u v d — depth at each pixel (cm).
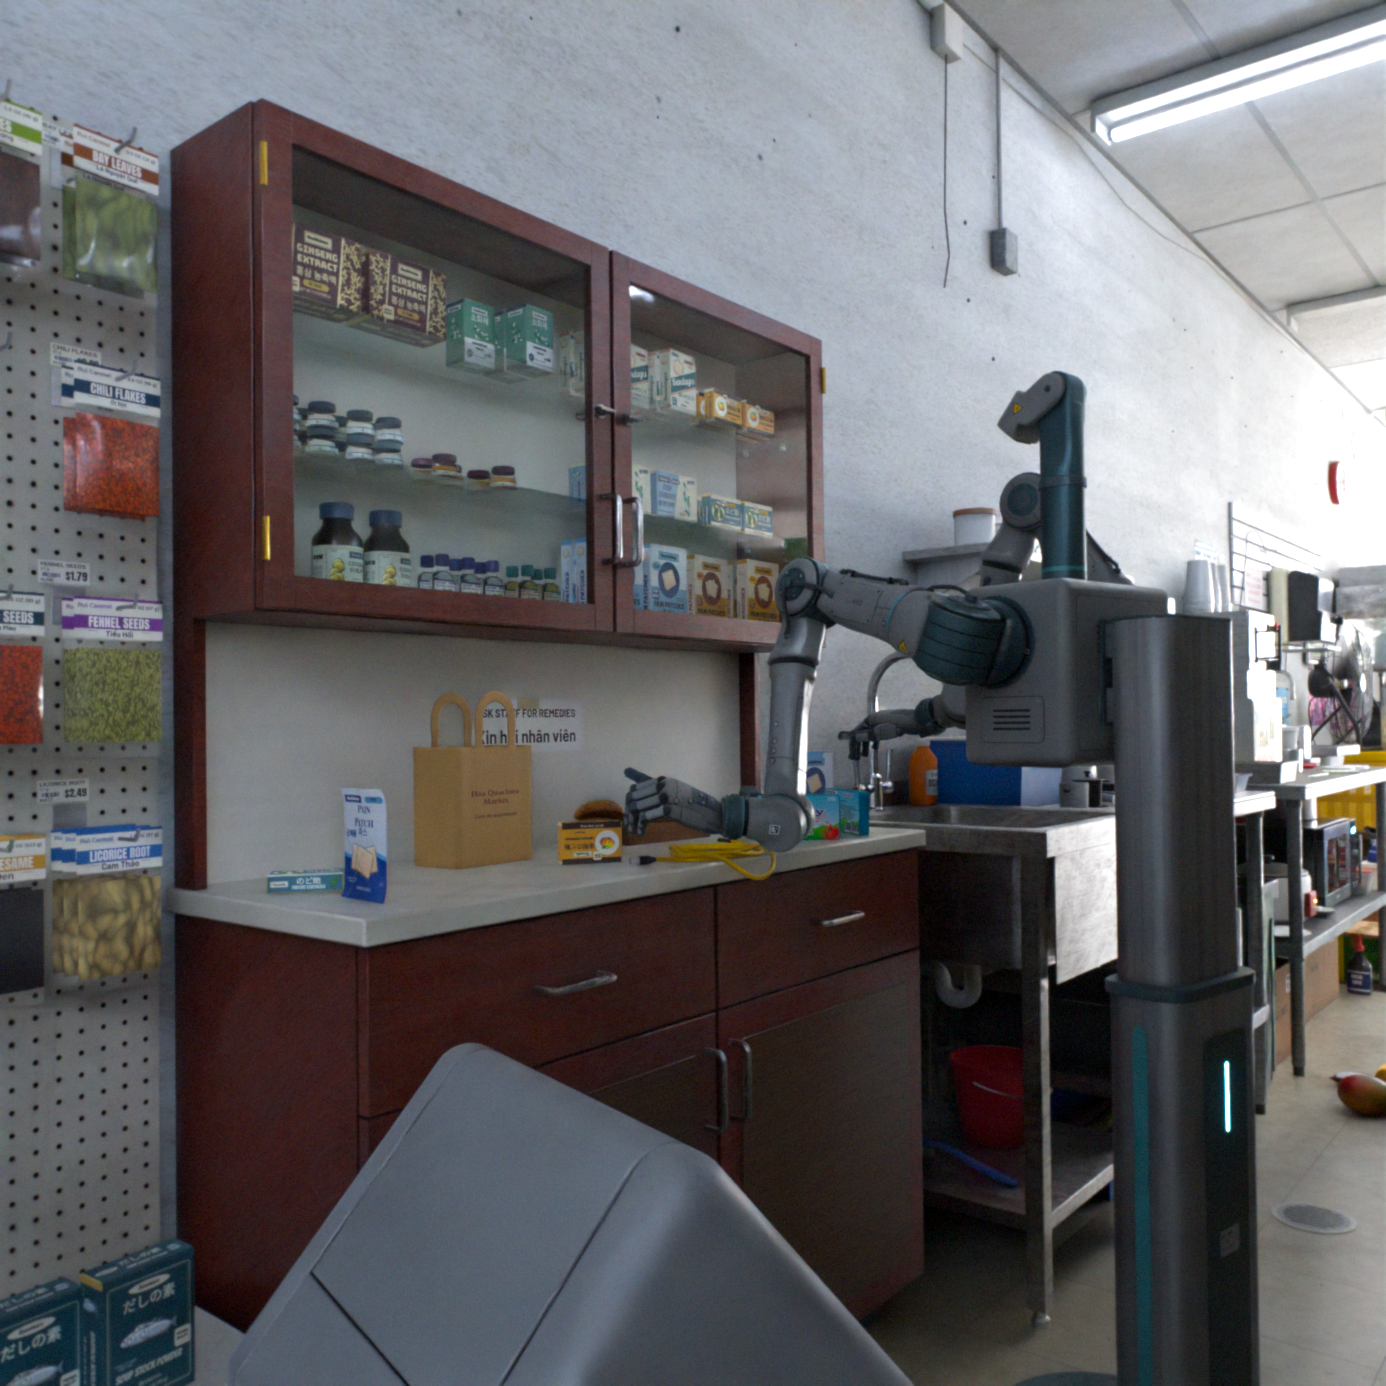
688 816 166.4
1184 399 477.1
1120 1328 149.9
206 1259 147.8
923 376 310.3
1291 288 543.7
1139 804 149.0
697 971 170.6
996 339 344.5
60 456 140.5
